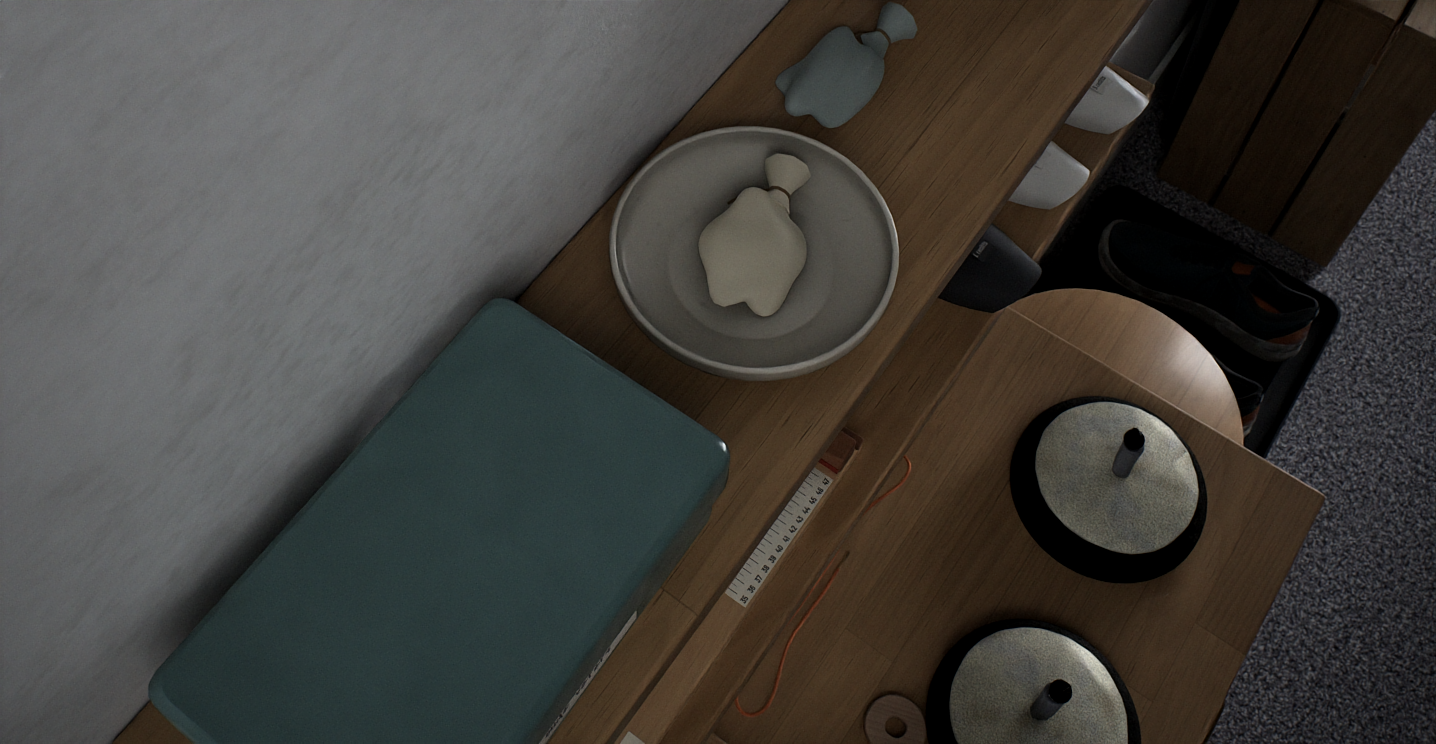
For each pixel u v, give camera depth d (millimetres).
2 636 459
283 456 553
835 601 1170
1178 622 1159
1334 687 1884
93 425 443
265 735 495
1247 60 2073
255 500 552
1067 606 1167
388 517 539
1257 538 1198
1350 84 1990
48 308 399
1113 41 744
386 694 502
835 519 826
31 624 469
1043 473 1195
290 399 536
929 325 897
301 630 515
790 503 821
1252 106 2123
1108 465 1189
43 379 413
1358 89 2114
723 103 722
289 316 506
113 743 549
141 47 379
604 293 660
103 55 369
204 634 514
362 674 506
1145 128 2402
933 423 1259
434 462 551
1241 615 1162
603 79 623
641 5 618
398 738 494
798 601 801
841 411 626
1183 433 1252
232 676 506
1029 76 730
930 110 719
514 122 574
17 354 398
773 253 642
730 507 601
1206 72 2135
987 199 688
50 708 504
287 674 506
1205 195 2303
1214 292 2128
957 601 1170
